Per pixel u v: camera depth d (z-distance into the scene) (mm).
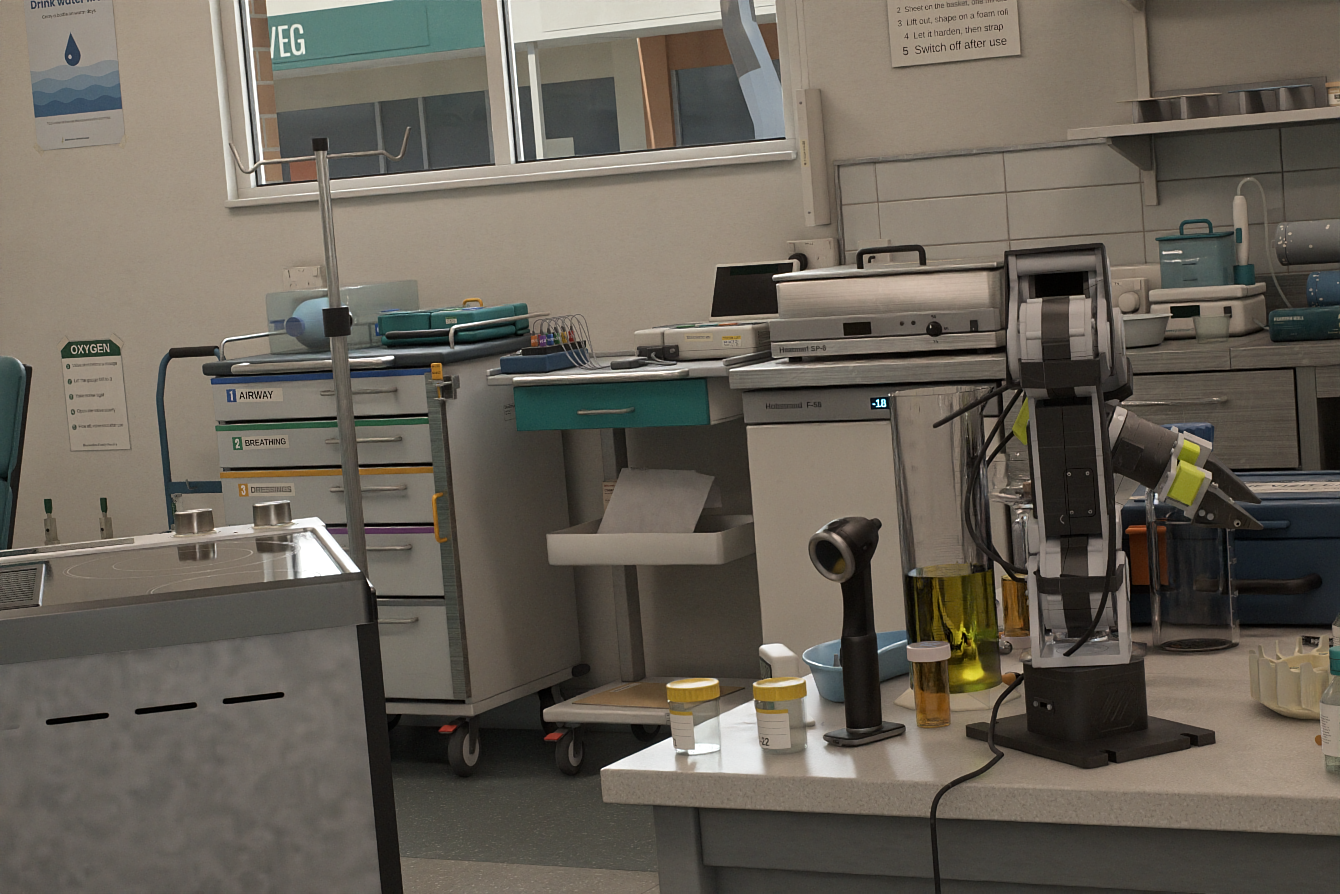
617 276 6280
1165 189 5623
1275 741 2150
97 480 7116
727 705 5848
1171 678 2440
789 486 5486
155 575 2856
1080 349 2119
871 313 5474
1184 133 5588
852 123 5946
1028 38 5725
